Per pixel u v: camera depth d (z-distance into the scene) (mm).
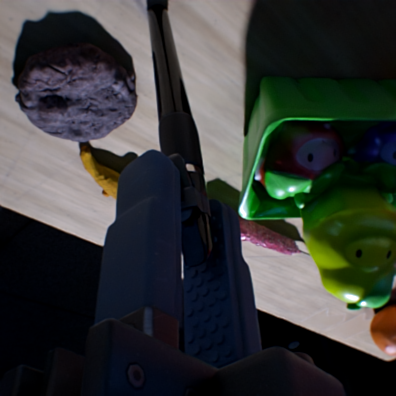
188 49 249
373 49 266
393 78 284
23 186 310
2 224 1691
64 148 290
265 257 421
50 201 325
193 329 140
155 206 129
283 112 230
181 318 115
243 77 268
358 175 265
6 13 221
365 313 547
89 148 290
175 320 109
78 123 261
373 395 2360
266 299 484
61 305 2189
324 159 253
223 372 96
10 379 98
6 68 243
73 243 1836
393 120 238
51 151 290
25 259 1873
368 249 240
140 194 137
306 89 261
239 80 269
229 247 151
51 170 302
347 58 268
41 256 1872
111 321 86
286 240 389
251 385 90
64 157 295
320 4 240
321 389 94
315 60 266
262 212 284
